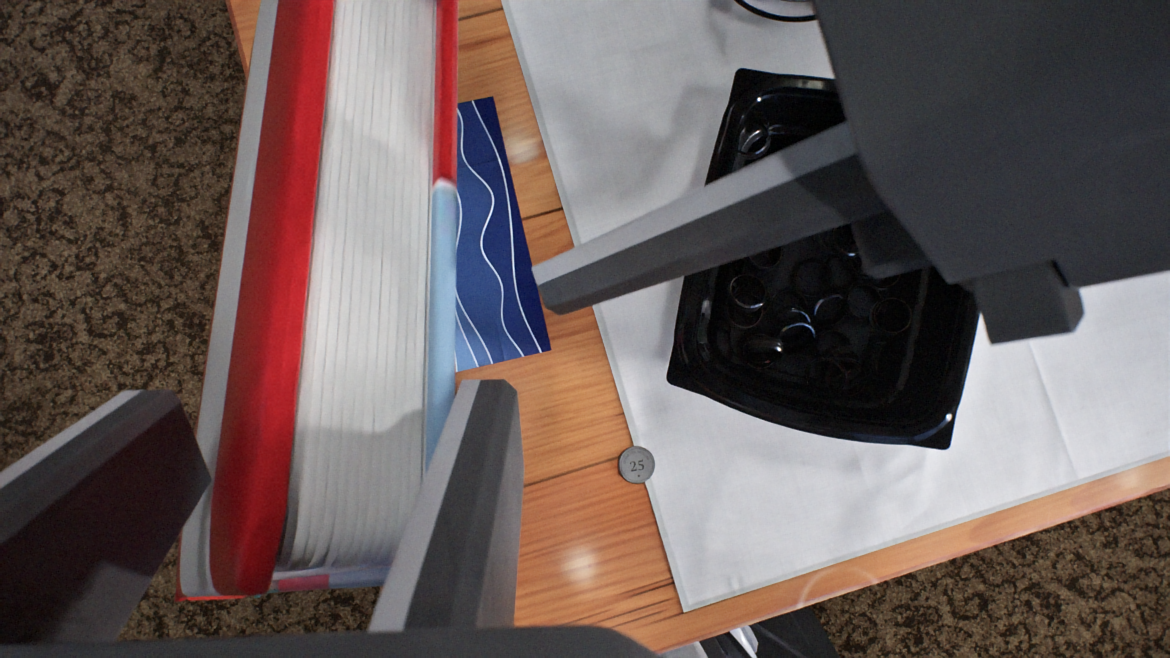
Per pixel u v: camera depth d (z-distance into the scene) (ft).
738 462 1.356
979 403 1.389
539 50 1.423
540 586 1.320
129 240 3.805
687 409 1.362
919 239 0.171
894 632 3.771
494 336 1.362
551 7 1.433
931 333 1.297
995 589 3.818
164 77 3.903
